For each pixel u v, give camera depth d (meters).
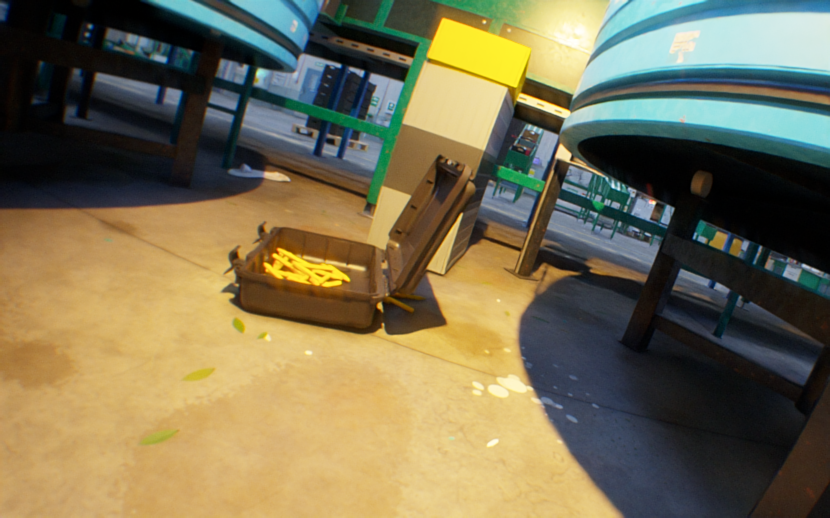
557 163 1.943
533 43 1.941
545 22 1.919
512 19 1.898
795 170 1.098
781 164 1.105
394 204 1.456
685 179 1.883
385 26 1.833
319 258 1.141
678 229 1.471
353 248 1.185
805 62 0.349
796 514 0.555
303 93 14.113
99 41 1.466
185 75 1.056
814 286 8.581
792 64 0.359
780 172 1.134
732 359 1.329
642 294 1.536
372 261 1.140
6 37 0.416
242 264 0.738
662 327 1.493
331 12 1.701
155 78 0.932
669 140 1.412
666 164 1.785
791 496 0.565
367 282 1.119
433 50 1.335
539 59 1.963
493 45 1.368
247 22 0.810
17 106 0.681
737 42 0.411
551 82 1.991
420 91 1.380
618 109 0.576
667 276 1.482
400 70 3.358
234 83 1.775
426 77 1.372
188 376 0.487
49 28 3.548
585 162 1.361
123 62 0.786
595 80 0.693
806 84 0.363
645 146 1.647
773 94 0.379
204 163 1.733
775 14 0.377
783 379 1.223
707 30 0.449
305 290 0.780
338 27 2.316
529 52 1.396
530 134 7.556
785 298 0.727
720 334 2.316
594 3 1.921
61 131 0.842
